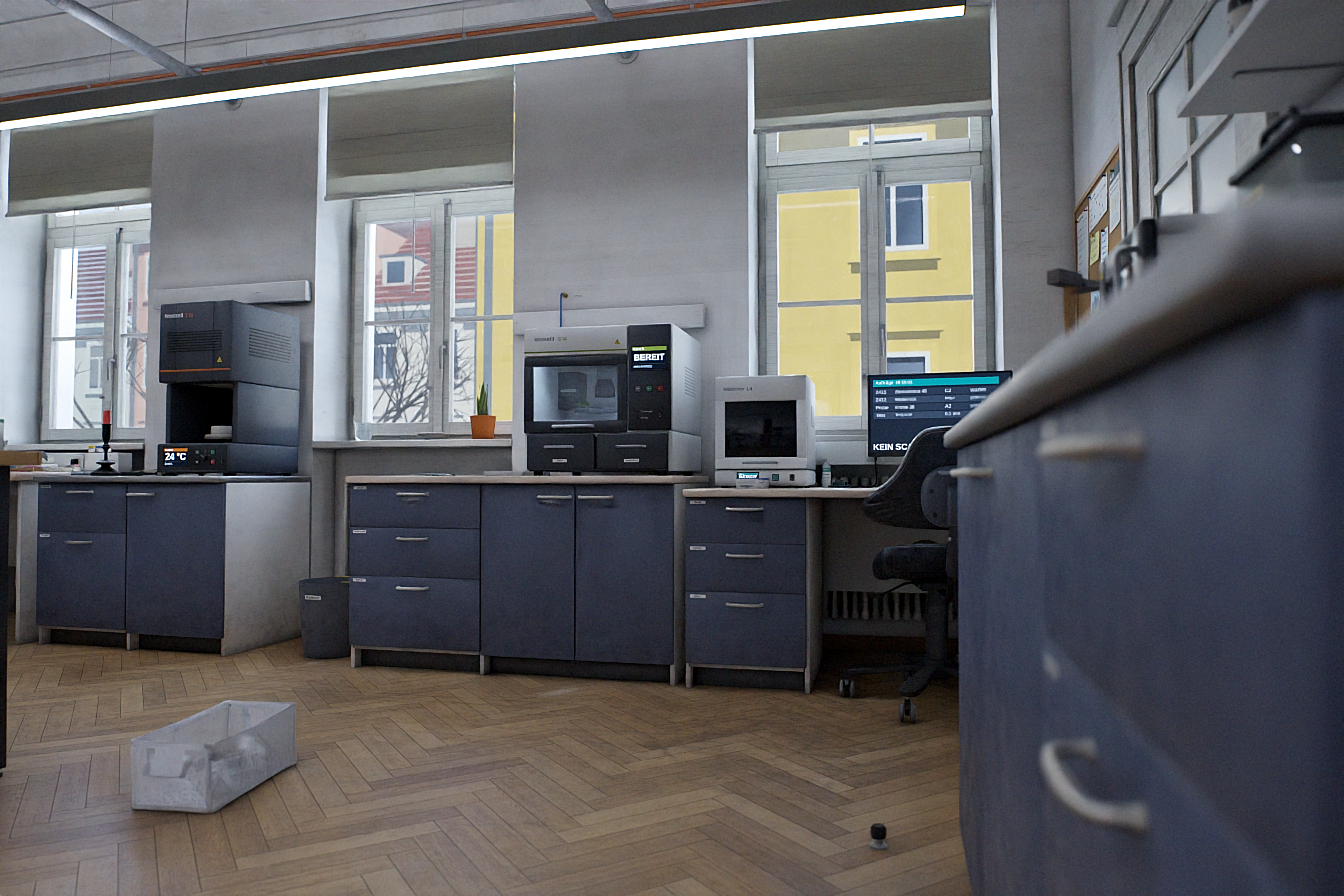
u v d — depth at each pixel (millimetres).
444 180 4510
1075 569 659
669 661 3418
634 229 4234
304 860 1834
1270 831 315
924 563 3042
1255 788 329
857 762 2491
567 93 4334
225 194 4760
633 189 4242
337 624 3927
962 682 1724
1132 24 2737
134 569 4046
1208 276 303
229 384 4218
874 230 4260
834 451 3938
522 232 4362
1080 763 641
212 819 2049
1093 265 3405
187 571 3980
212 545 3954
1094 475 596
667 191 4204
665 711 3048
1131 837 502
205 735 2405
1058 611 728
